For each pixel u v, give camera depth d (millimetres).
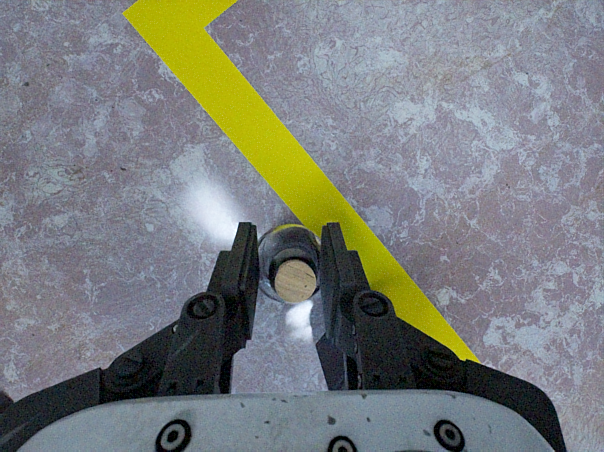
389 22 201
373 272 210
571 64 217
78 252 189
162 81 188
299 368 208
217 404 53
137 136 189
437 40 205
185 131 192
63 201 186
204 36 189
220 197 196
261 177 198
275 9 193
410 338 81
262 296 203
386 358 69
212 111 192
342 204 205
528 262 222
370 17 200
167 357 74
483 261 218
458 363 75
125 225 191
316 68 198
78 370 193
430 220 212
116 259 192
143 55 186
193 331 74
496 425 51
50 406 65
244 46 192
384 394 56
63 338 191
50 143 184
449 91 208
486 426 51
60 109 183
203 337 73
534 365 228
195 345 71
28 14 179
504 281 221
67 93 183
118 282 193
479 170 214
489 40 209
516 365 226
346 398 55
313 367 209
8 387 189
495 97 212
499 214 218
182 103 190
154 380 70
